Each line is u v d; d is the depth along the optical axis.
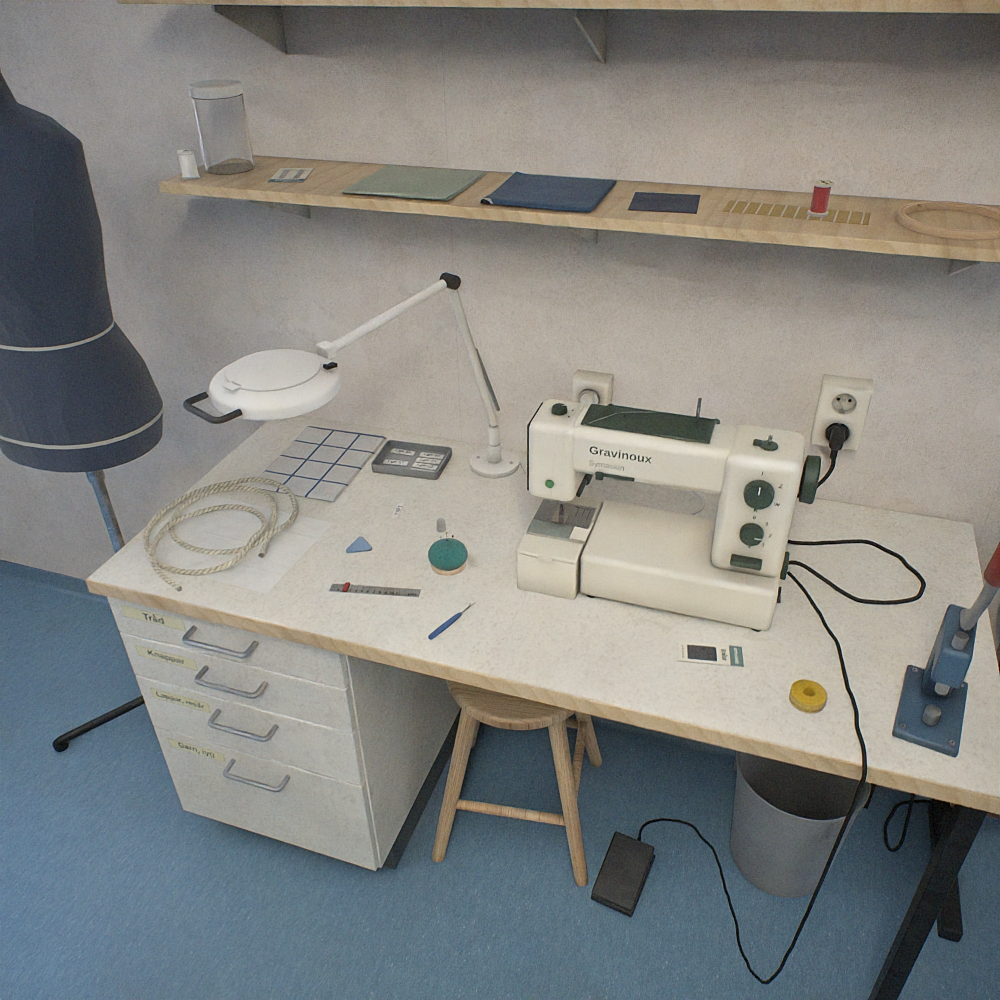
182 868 1.833
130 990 1.626
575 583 1.370
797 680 1.236
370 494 1.652
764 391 1.541
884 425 1.503
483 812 1.757
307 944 1.693
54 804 1.971
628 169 1.411
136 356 1.657
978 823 1.138
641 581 1.334
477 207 1.301
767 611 1.286
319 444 1.800
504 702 1.610
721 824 1.898
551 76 1.372
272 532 1.525
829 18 1.212
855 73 1.237
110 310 1.604
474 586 1.421
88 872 1.829
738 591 1.284
